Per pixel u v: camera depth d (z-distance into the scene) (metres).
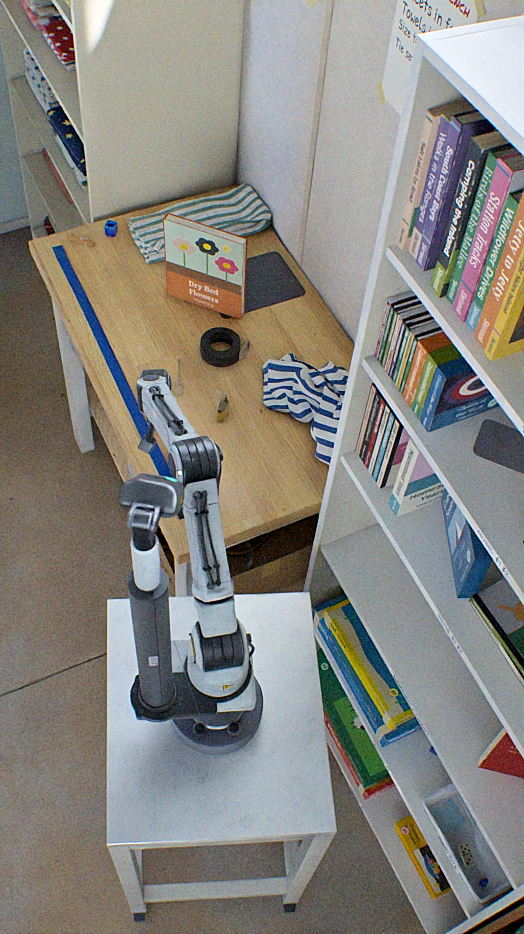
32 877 2.211
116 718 1.667
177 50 2.091
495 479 1.346
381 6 1.582
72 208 2.976
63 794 2.330
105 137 2.196
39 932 2.141
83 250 2.289
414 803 1.967
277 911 2.197
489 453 1.369
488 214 1.067
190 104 2.228
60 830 2.279
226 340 2.130
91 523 2.782
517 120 0.938
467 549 1.455
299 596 1.823
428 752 2.032
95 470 2.889
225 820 1.574
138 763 1.623
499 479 1.346
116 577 2.686
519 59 1.006
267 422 2.014
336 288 2.149
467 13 1.376
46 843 2.259
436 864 2.157
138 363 2.090
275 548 2.505
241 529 1.861
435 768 2.012
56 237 2.312
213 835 1.559
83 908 2.178
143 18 1.989
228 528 1.861
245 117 2.293
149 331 2.146
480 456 1.365
